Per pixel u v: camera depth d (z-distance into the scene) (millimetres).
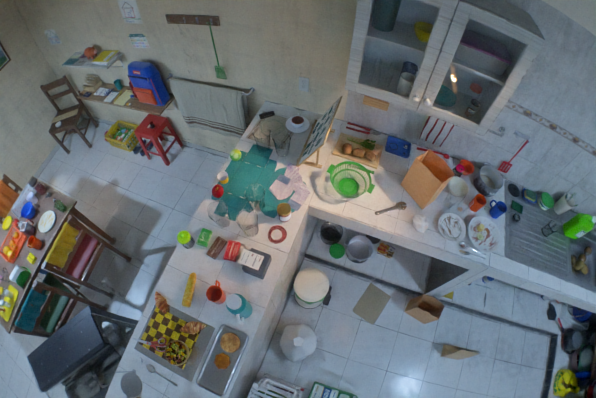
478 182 1648
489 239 1503
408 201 1650
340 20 1313
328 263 2377
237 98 1986
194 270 1468
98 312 1573
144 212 2666
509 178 1717
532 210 1611
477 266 1488
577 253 1594
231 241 1513
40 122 2709
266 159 1790
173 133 2826
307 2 1281
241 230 1573
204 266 1478
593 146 1142
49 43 2136
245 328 1334
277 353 2093
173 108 2531
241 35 1601
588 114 1024
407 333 2139
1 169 2335
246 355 1283
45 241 1712
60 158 3048
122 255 2316
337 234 2440
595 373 1393
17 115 2339
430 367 2000
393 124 1799
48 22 1847
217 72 1899
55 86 2527
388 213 1614
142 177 2861
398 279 2254
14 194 1997
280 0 1315
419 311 2013
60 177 2904
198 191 2768
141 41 1868
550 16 780
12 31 1786
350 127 1900
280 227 1577
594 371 1404
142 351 1263
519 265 1443
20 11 1725
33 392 1766
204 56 1848
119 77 2357
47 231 1751
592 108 981
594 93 912
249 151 1821
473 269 1536
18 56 2027
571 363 1764
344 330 2170
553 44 878
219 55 1801
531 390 1796
